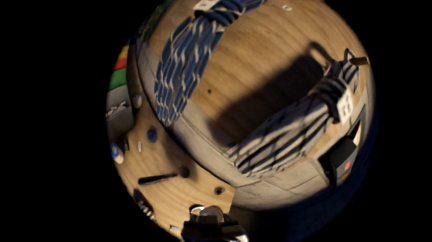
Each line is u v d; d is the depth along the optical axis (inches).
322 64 4.12
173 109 4.67
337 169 4.91
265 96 6.20
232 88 6.44
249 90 6.27
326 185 11.41
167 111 5.02
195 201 6.75
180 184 7.36
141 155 4.94
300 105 3.86
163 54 2.99
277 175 10.68
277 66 5.22
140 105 7.54
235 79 6.15
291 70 5.09
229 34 4.78
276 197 15.03
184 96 4.99
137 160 3.86
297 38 3.90
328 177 9.56
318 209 16.19
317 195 14.96
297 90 5.51
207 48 3.69
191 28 2.26
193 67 3.66
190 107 8.97
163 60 3.38
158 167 6.42
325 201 17.50
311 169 9.30
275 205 19.60
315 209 18.30
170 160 8.80
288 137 3.61
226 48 5.31
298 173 9.96
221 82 6.42
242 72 5.86
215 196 9.46
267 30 4.20
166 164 7.83
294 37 3.94
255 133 5.19
